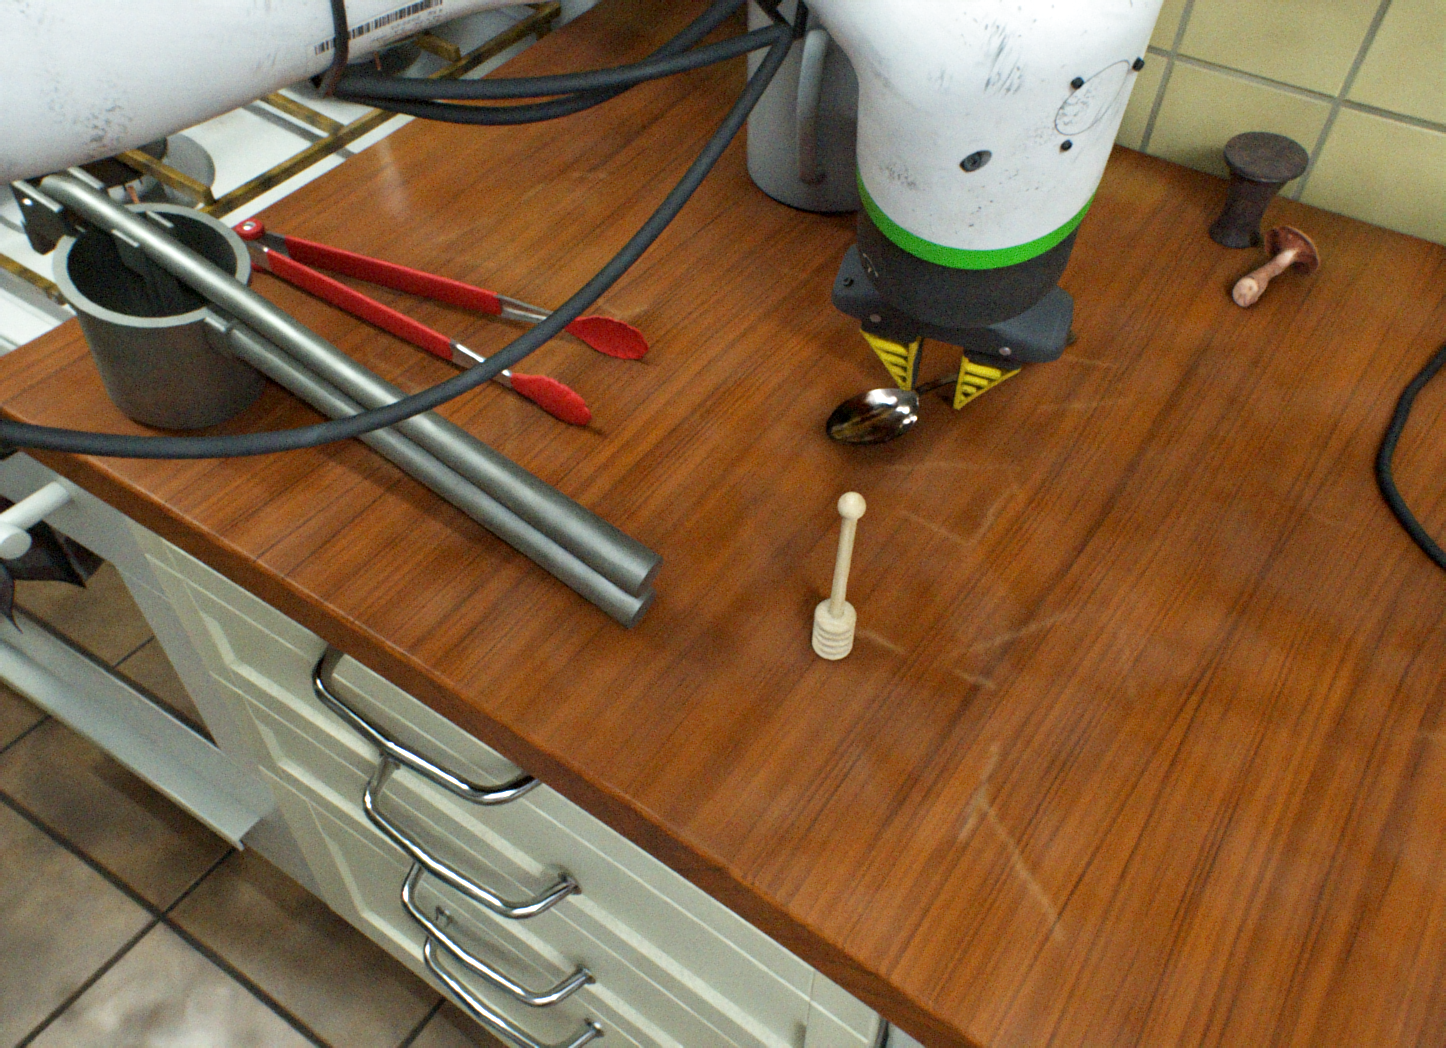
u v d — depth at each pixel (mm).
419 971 1271
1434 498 699
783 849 552
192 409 701
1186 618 641
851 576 654
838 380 755
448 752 798
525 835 839
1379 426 735
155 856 1532
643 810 564
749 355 768
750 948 702
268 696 955
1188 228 859
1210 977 522
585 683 607
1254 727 600
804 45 777
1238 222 834
